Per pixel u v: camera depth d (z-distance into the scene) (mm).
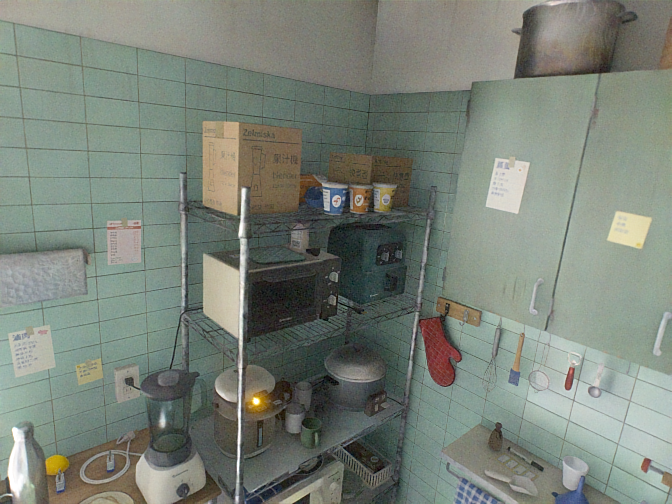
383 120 1976
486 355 1718
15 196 1208
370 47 1954
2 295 1149
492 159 1294
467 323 1766
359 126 2020
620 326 1091
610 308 1103
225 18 1486
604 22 1121
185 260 1518
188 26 1411
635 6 1237
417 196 1882
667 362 1026
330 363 1870
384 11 1905
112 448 1488
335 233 1800
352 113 1972
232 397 1474
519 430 1650
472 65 1626
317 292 1488
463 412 1830
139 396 1559
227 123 1262
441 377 1827
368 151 2067
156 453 1258
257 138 1276
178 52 1409
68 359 1402
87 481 1334
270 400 1507
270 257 1419
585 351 1442
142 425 1633
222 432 1526
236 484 1387
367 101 2017
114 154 1352
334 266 1517
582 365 1453
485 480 1462
